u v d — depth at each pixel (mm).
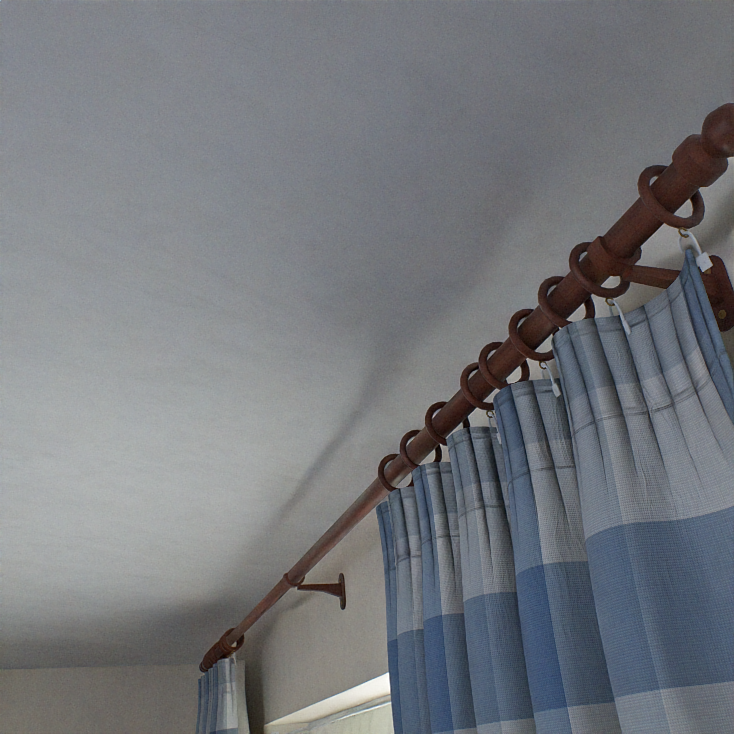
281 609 2058
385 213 776
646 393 616
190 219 760
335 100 643
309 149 690
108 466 1290
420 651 889
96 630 2471
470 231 813
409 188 746
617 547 563
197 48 587
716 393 557
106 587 1996
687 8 589
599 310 843
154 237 779
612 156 729
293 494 1484
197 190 725
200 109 639
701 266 567
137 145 669
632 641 533
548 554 666
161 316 907
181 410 1128
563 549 669
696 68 642
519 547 690
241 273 845
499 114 671
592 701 612
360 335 982
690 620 542
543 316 737
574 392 638
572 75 639
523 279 900
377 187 741
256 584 2093
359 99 644
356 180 730
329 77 622
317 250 820
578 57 623
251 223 773
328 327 959
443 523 881
